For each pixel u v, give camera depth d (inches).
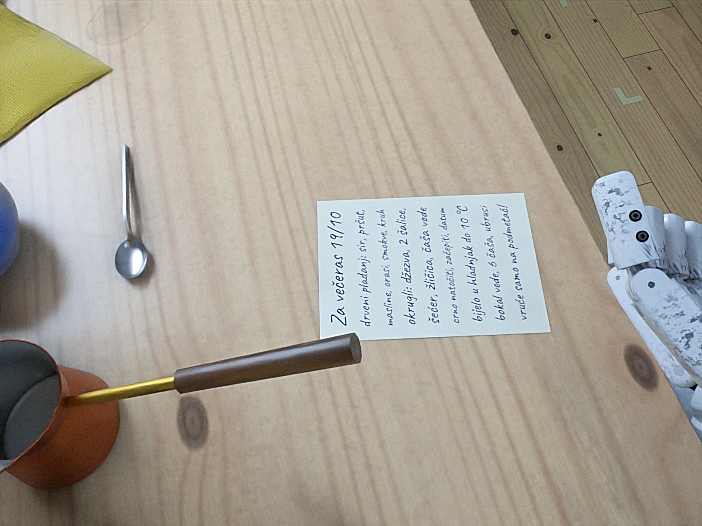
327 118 18.16
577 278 15.81
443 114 18.18
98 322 15.43
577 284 15.73
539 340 15.09
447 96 18.47
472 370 14.78
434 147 17.66
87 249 16.34
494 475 13.73
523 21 68.13
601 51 66.06
